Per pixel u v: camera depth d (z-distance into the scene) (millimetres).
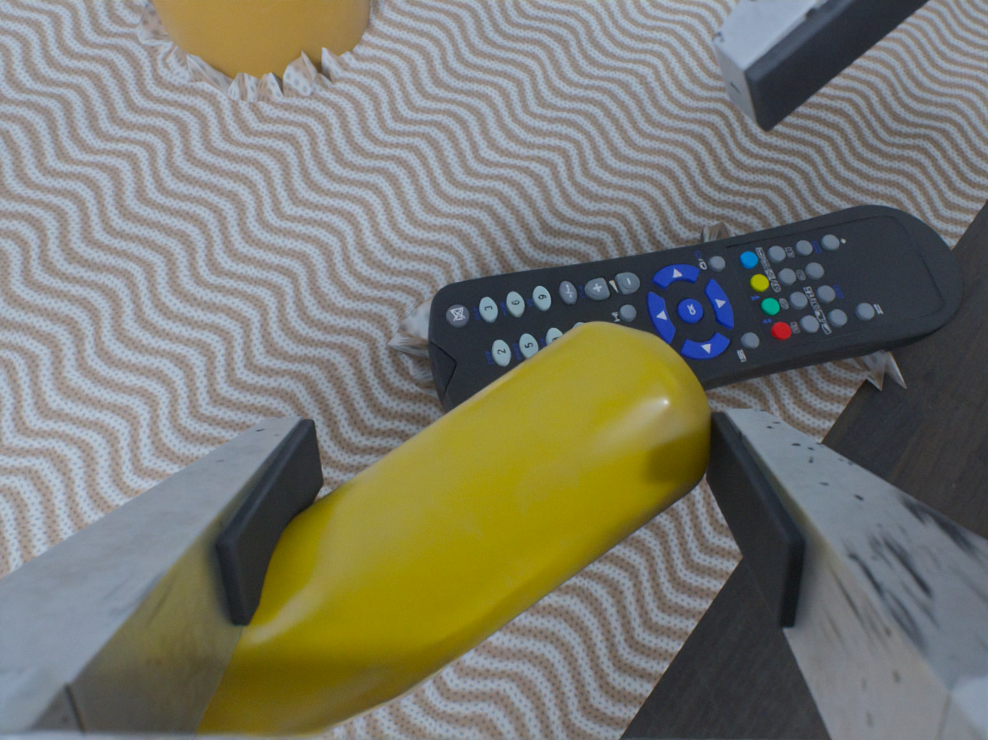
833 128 315
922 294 260
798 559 71
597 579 233
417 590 81
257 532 82
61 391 240
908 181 307
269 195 276
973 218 303
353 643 79
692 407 89
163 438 237
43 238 261
